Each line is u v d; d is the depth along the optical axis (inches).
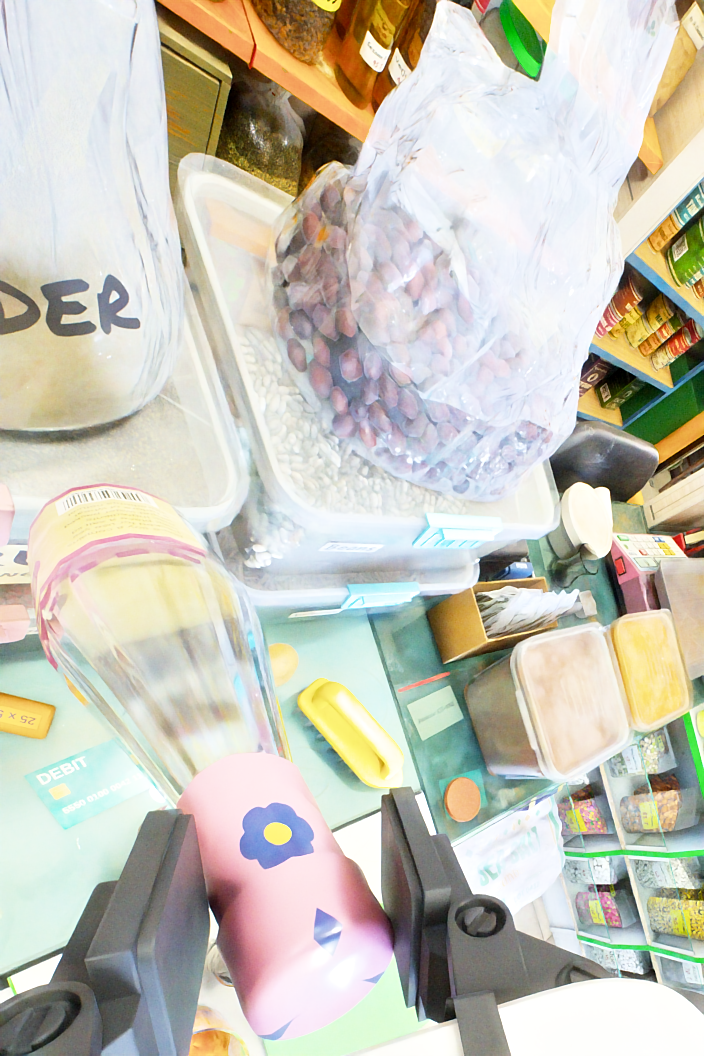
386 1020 24.07
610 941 72.07
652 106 53.10
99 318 7.71
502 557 29.28
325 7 36.77
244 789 4.70
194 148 41.25
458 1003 2.12
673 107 54.30
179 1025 3.21
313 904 3.85
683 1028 2.26
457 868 4.20
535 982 3.28
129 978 2.72
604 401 110.56
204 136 40.71
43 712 16.29
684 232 81.10
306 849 4.33
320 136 53.15
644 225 62.65
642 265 71.91
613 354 90.30
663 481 140.60
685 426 85.78
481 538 17.14
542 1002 2.23
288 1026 3.88
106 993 2.70
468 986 2.92
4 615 12.43
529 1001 2.22
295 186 48.48
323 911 3.82
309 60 39.52
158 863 3.27
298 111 50.57
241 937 3.77
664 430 118.21
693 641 46.44
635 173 58.40
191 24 36.17
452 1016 2.39
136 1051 2.68
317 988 3.89
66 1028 2.44
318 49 39.07
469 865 52.21
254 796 4.65
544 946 3.58
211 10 34.44
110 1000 2.72
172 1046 3.07
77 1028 2.36
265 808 4.57
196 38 36.30
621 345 93.16
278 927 3.69
